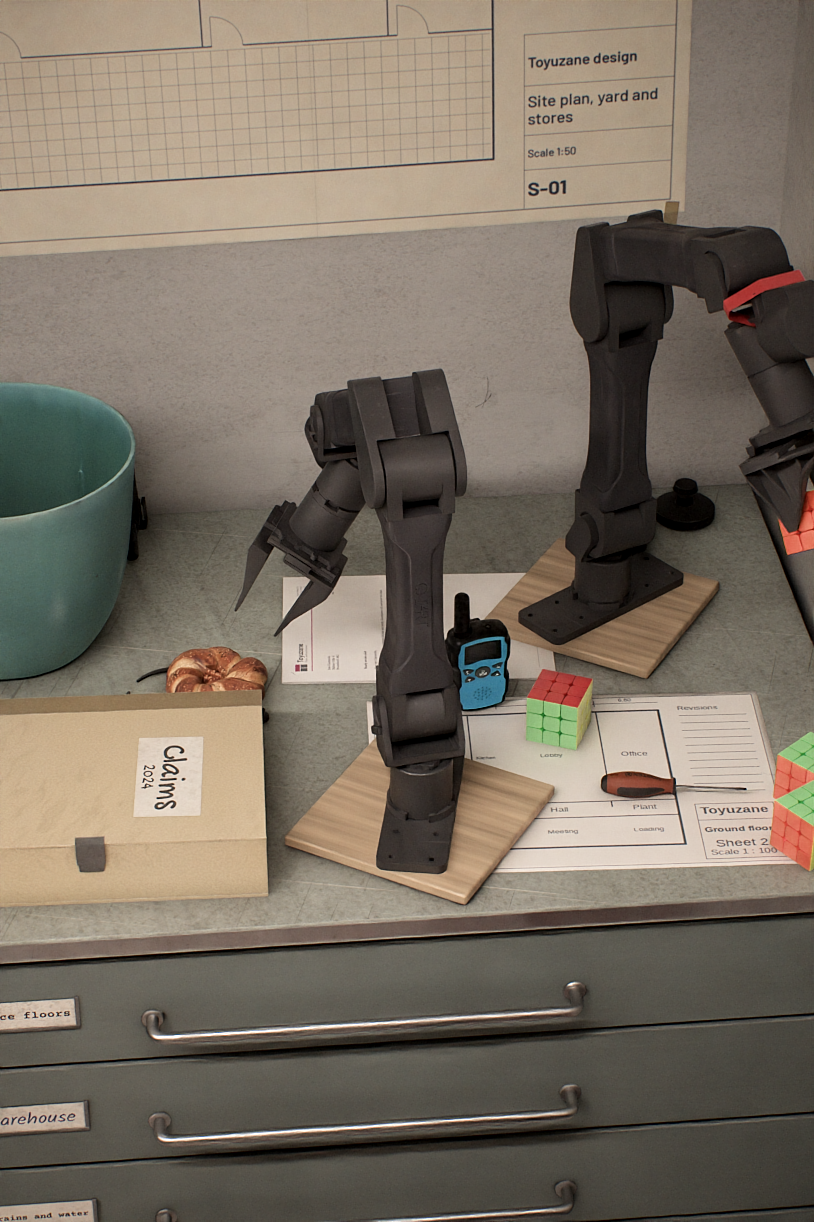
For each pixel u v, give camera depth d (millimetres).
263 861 2673
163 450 3267
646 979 2763
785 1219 2976
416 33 3000
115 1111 2795
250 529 3259
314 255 3143
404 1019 2717
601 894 2700
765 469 2654
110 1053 2751
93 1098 2782
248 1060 2773
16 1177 2833
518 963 2735
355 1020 2716
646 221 2809
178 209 3091
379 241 3141
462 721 2731
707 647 3053
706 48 3047
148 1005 2720
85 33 2965
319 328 3196
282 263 3145
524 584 3131
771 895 2701
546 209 3136
